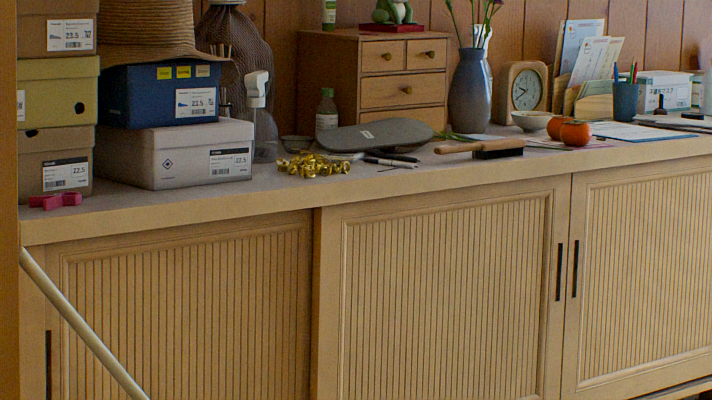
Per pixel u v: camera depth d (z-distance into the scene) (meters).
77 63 2.576
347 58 3.251
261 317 2.857
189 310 2.743
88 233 2.500
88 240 2.565
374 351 3.031
